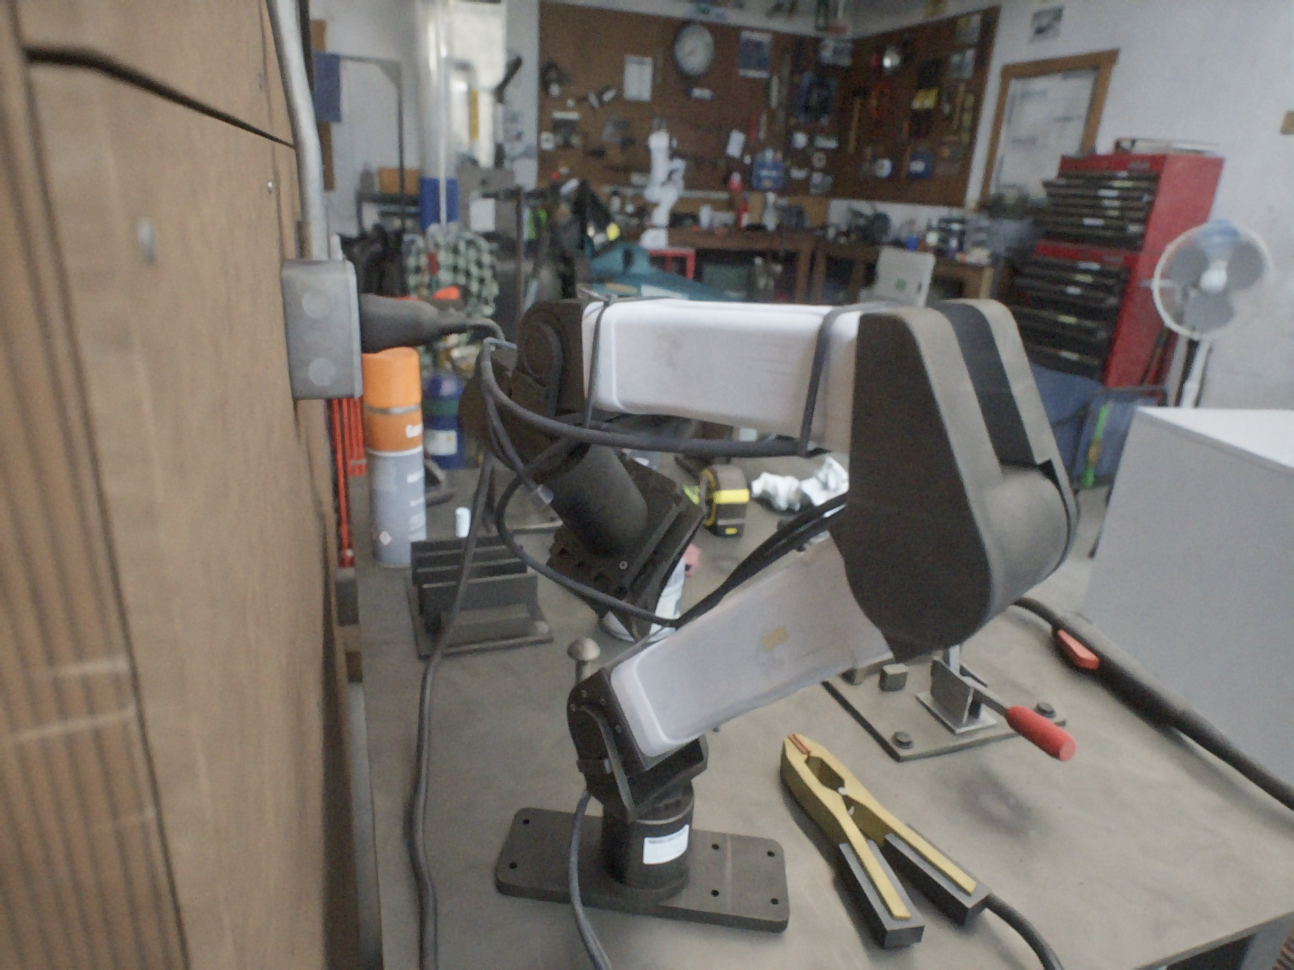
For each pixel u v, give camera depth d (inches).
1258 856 23.94
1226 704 69.63
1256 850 24.16
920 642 12.43
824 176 286.03
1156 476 76.91
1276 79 153.29
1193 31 167.13
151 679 7.49
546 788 24.89
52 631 7.05
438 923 20.23
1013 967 20.00
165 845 8.18
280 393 21.16
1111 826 24.75
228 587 10.27
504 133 229.57
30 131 5.89
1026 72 206.28
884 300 227.70
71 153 5.98
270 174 23.15
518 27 239.31
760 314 14.73
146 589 7.20
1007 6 211.39
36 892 7.80
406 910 20.53
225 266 12.13
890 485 12.28
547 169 254.71
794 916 21.03
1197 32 166.39
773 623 15.64
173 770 7.86
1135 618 79.52
